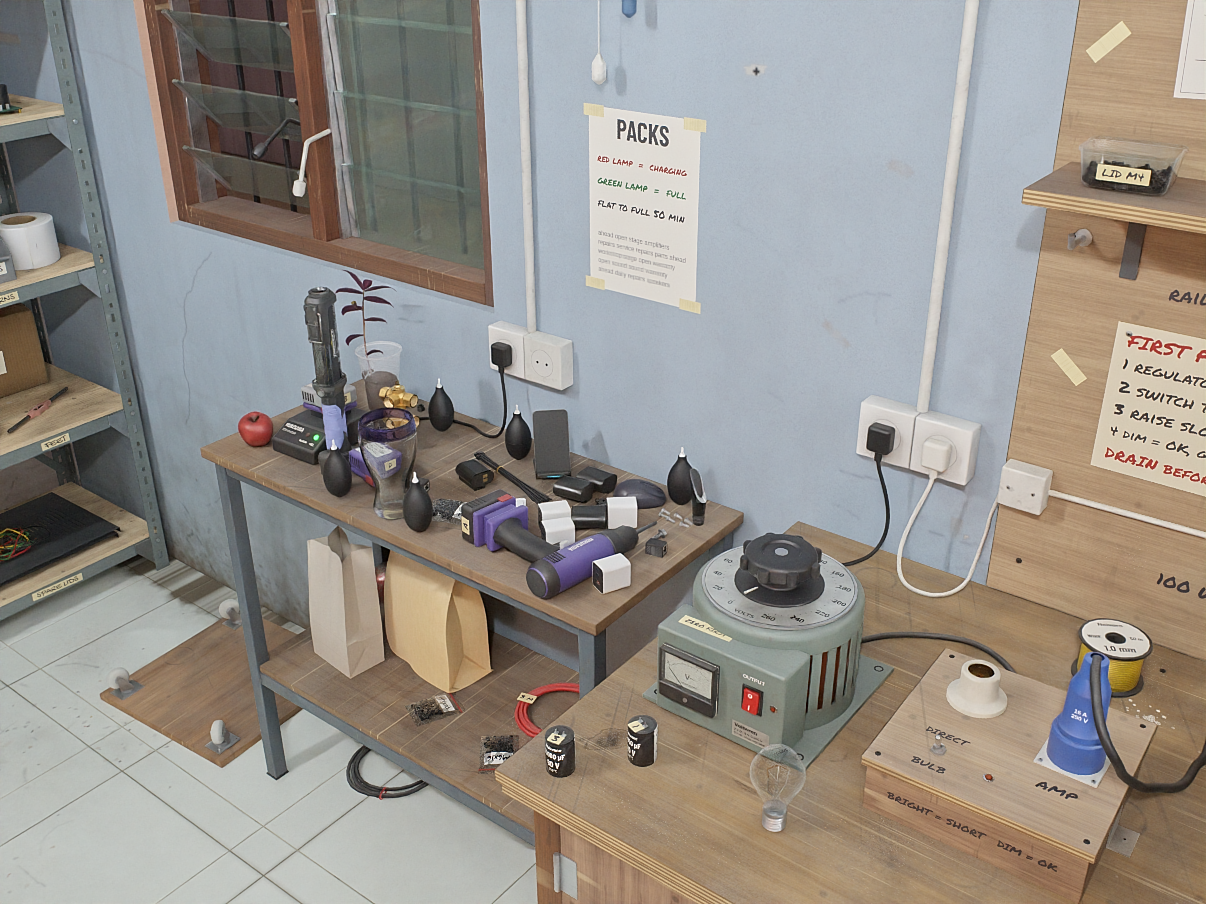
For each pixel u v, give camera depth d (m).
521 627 2.573
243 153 8.011
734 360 1.966
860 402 1.846
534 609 1.863
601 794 1.413
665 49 1.833
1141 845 1.333
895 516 1.881
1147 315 1.514
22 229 2.895
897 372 1.787
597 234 2.047
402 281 2.441
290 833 2.491
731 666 1.438
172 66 2.696
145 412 3.260
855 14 1.627
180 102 2.737
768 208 1.822
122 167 2.892
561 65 1.966
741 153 1.817
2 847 2.456
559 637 2.506
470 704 2.386
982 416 1.727
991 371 1.693
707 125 1.836
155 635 3.124
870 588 1.802
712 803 1.398
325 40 2.388
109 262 3.026
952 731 1.391
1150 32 1.395
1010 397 1.690
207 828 2.504
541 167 2.072
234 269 2.754
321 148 2.469
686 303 1.982
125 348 3.129
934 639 1.685
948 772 1.329
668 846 1.338
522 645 2.563
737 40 1.752
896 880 1.291
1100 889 1.277
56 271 2.924
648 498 2.049
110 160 2.914
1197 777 1.430
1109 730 1.390
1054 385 1.623
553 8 1.935
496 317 2.276
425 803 2.569
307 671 2.484
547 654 2.551
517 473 2.185
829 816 1.378
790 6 1.681
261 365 2.827
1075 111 1.479
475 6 2.063
